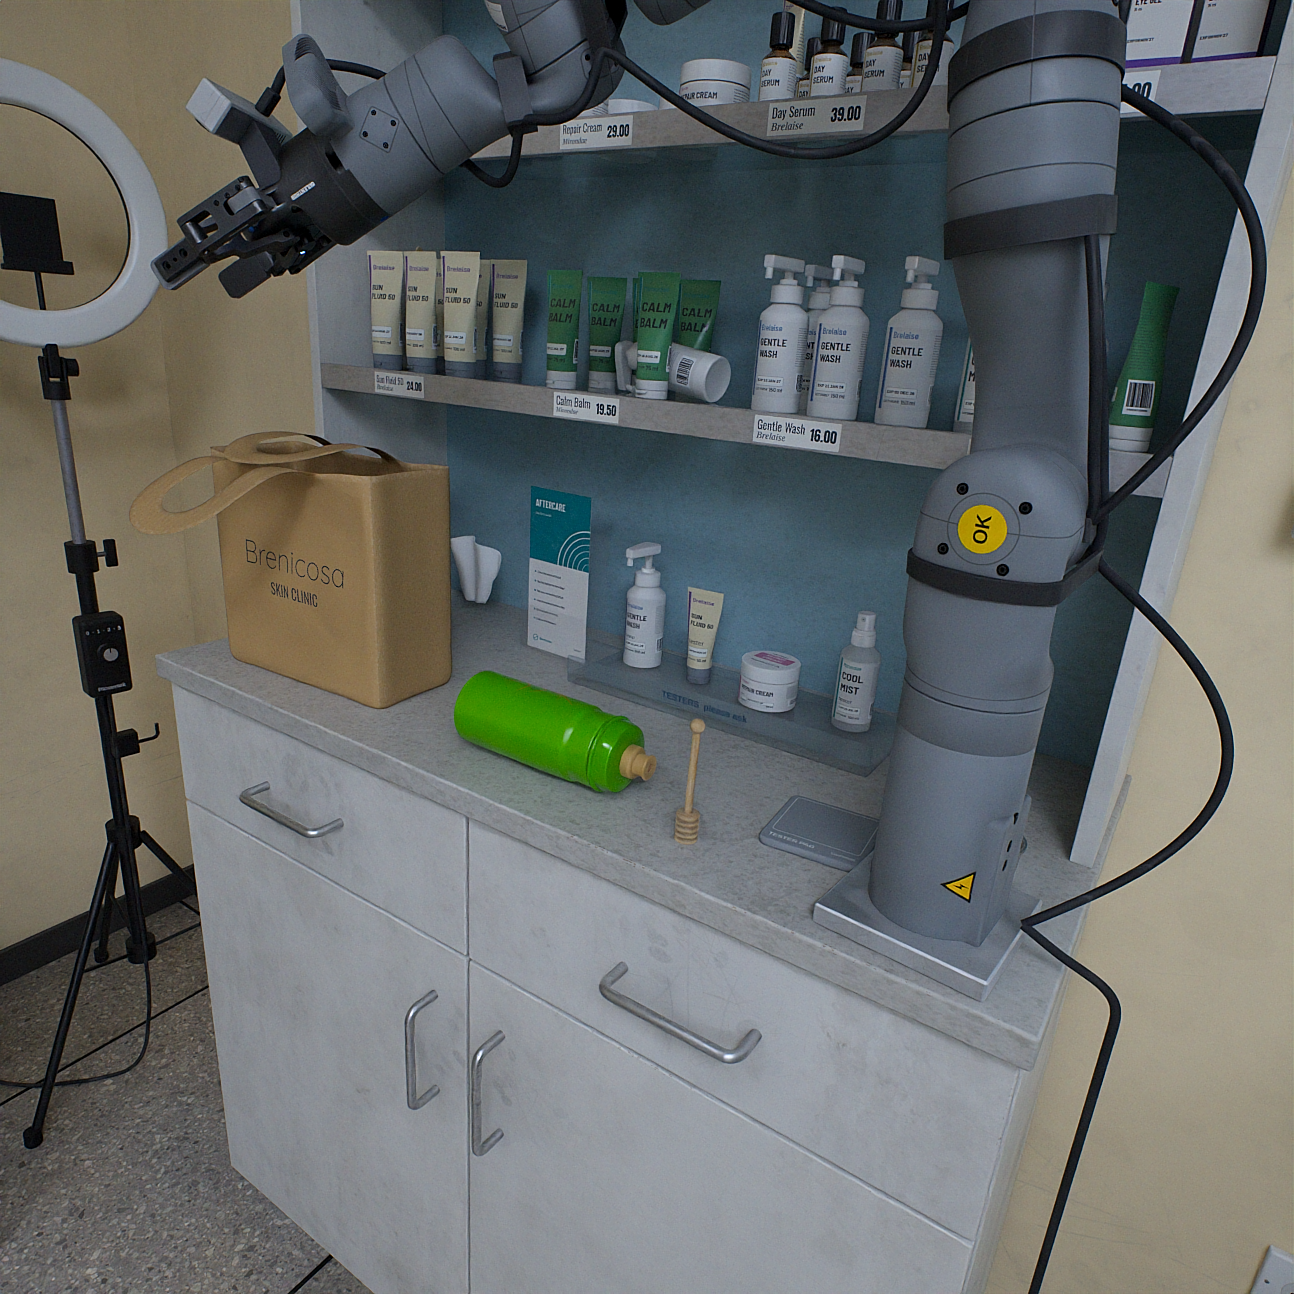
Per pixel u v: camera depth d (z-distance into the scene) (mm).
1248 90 571
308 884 1018
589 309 1061
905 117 557
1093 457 515
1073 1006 1039
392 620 935
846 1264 704
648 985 751
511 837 802
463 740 899
